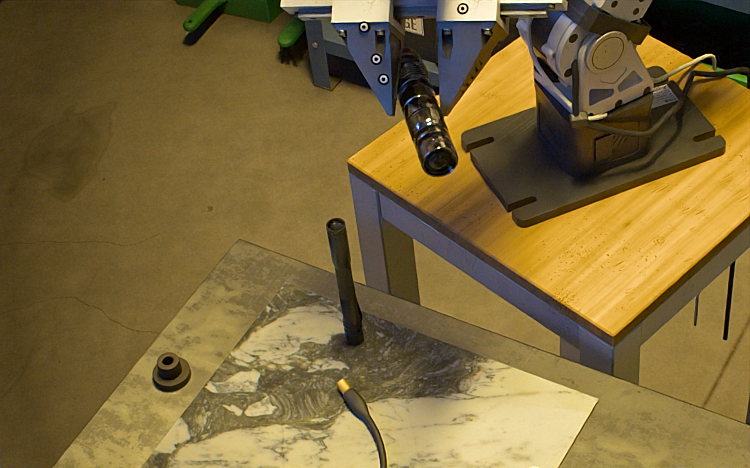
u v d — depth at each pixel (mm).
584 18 1263
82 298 2500
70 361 2411
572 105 1318
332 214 2616
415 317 1323
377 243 1481
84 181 2686
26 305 2492
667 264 1331
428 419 1246
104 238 2591
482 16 1066
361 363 1287
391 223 1441
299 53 2878
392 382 1273
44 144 2755
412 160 1424
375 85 1094
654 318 1330
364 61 1091
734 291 2482
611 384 1271
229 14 2989
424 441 1232
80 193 2666
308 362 1288
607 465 1217
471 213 1377
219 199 2647
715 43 2704
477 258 1367
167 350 1304
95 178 2690
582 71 1297
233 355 1295
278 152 2722
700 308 2459
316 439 1235
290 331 1311
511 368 1280
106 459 1228
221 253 2561
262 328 1314
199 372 1287
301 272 1361
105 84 2862
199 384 1279
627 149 1390
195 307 1336
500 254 1343
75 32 2972
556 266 1332
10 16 3016
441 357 1289
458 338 1307
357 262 2541
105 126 2782
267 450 1228
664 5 2736
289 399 1262
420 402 1258
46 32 2976
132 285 2517
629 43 1307
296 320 1319
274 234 2588
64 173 2701
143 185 2675
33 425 2326
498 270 1349
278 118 2782
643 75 1345
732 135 1438
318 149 2725
